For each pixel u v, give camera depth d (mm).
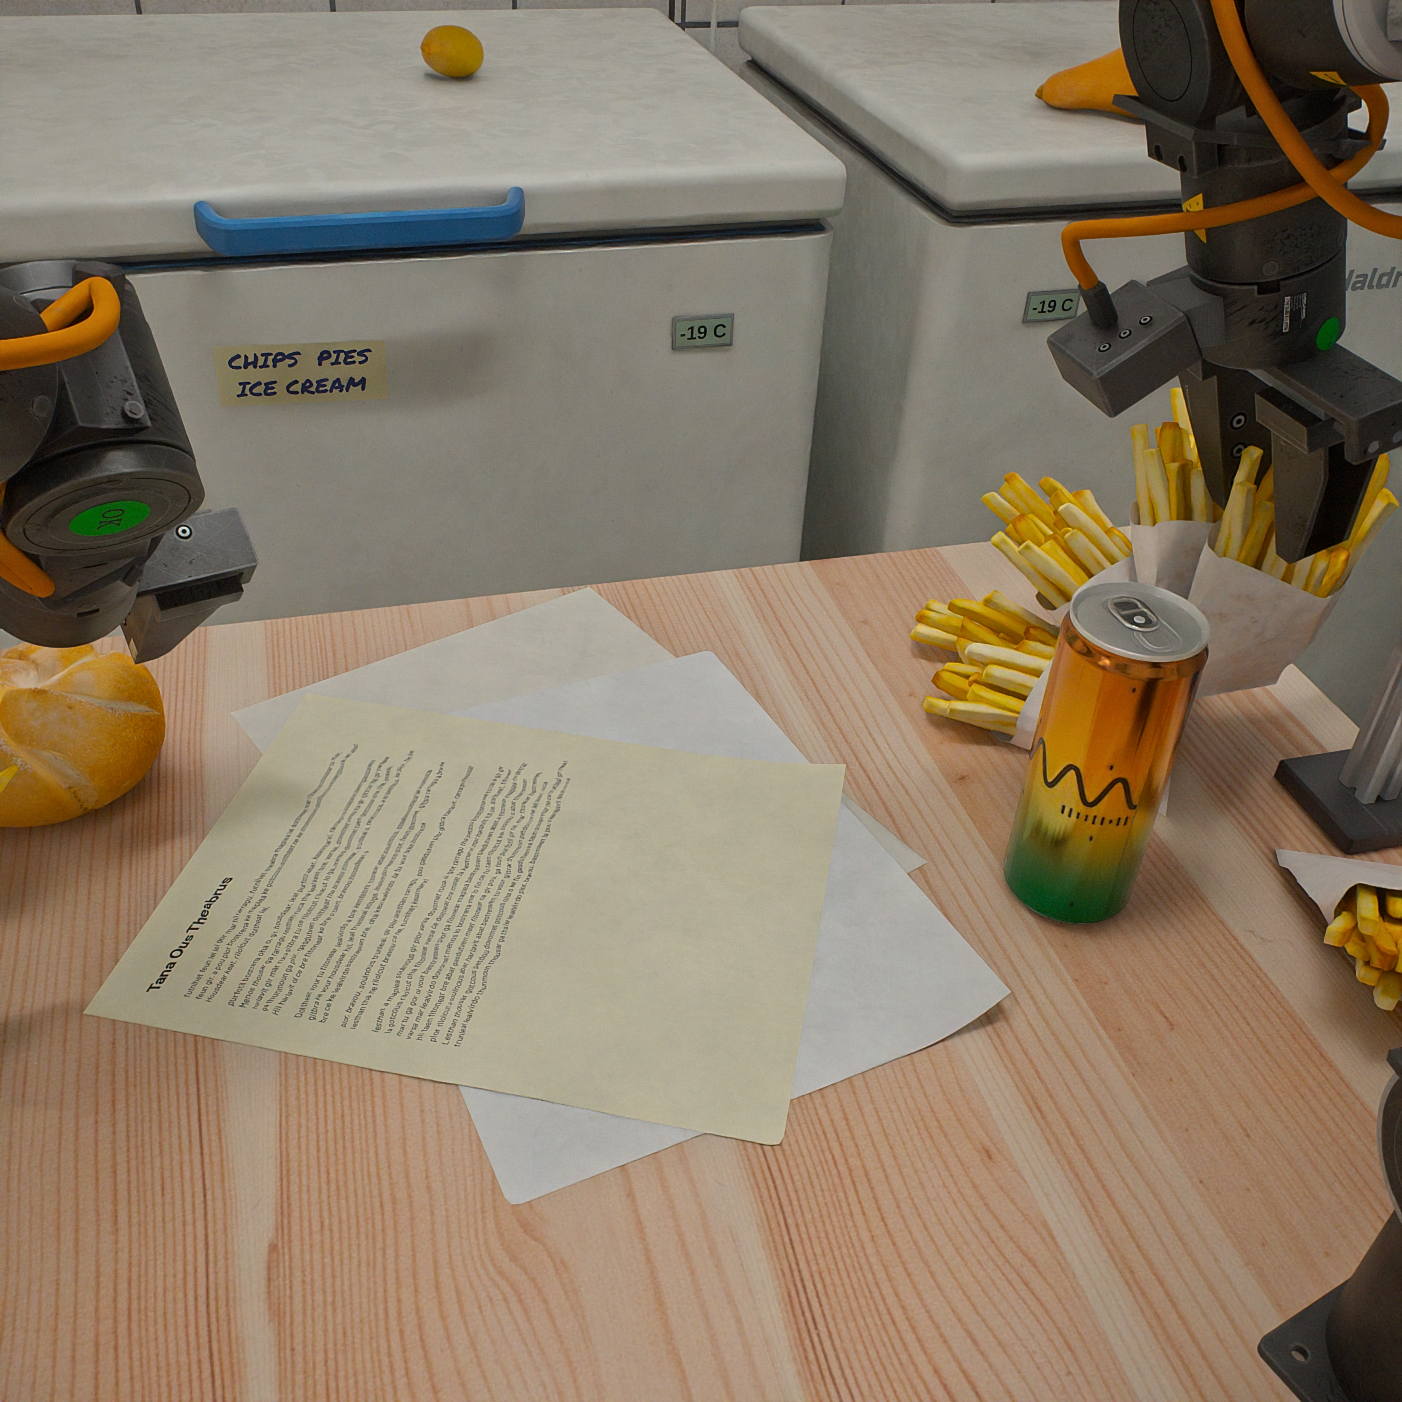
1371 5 398
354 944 586
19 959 573
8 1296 459
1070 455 1377
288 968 575
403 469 1182
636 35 1453
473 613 788
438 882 616
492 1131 517
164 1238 478
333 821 645
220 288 1051
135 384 404
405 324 1108
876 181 1306
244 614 1221
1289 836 668
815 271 1183
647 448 1237
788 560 1356
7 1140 505
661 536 1296
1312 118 494
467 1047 546
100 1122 513
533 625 780
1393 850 664
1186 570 659
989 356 1281
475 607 793
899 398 1324
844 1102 535
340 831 639
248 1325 455
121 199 995
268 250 1007
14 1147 503
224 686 724
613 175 1086
